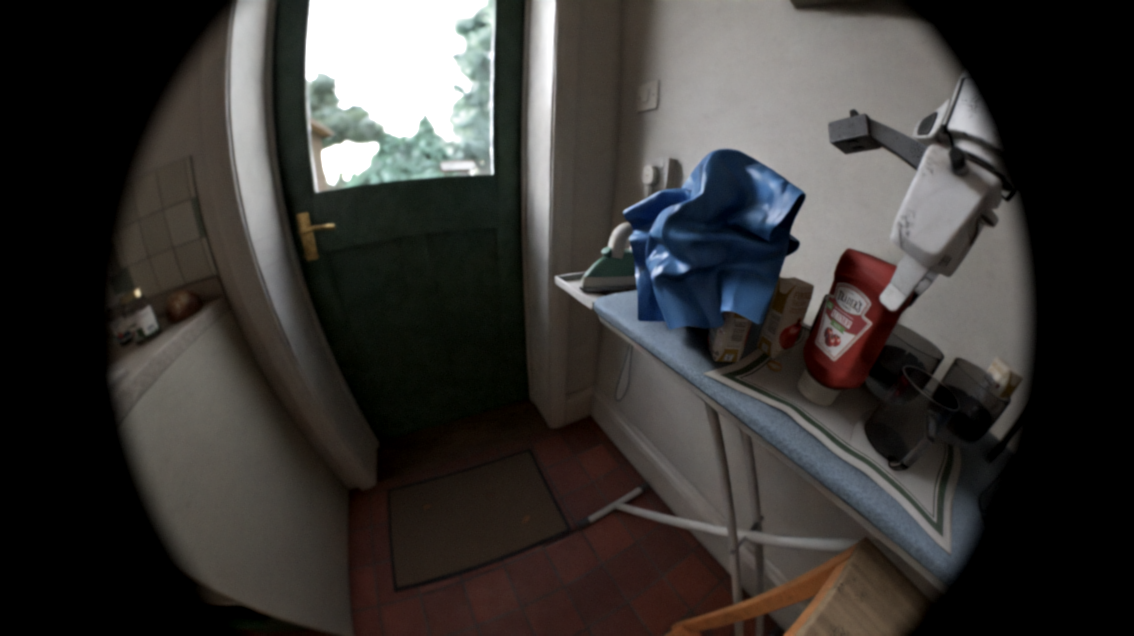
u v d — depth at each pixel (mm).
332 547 547
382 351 938
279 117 442
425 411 1136
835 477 154
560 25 533
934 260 80
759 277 256
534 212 901
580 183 810
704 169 257
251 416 431
